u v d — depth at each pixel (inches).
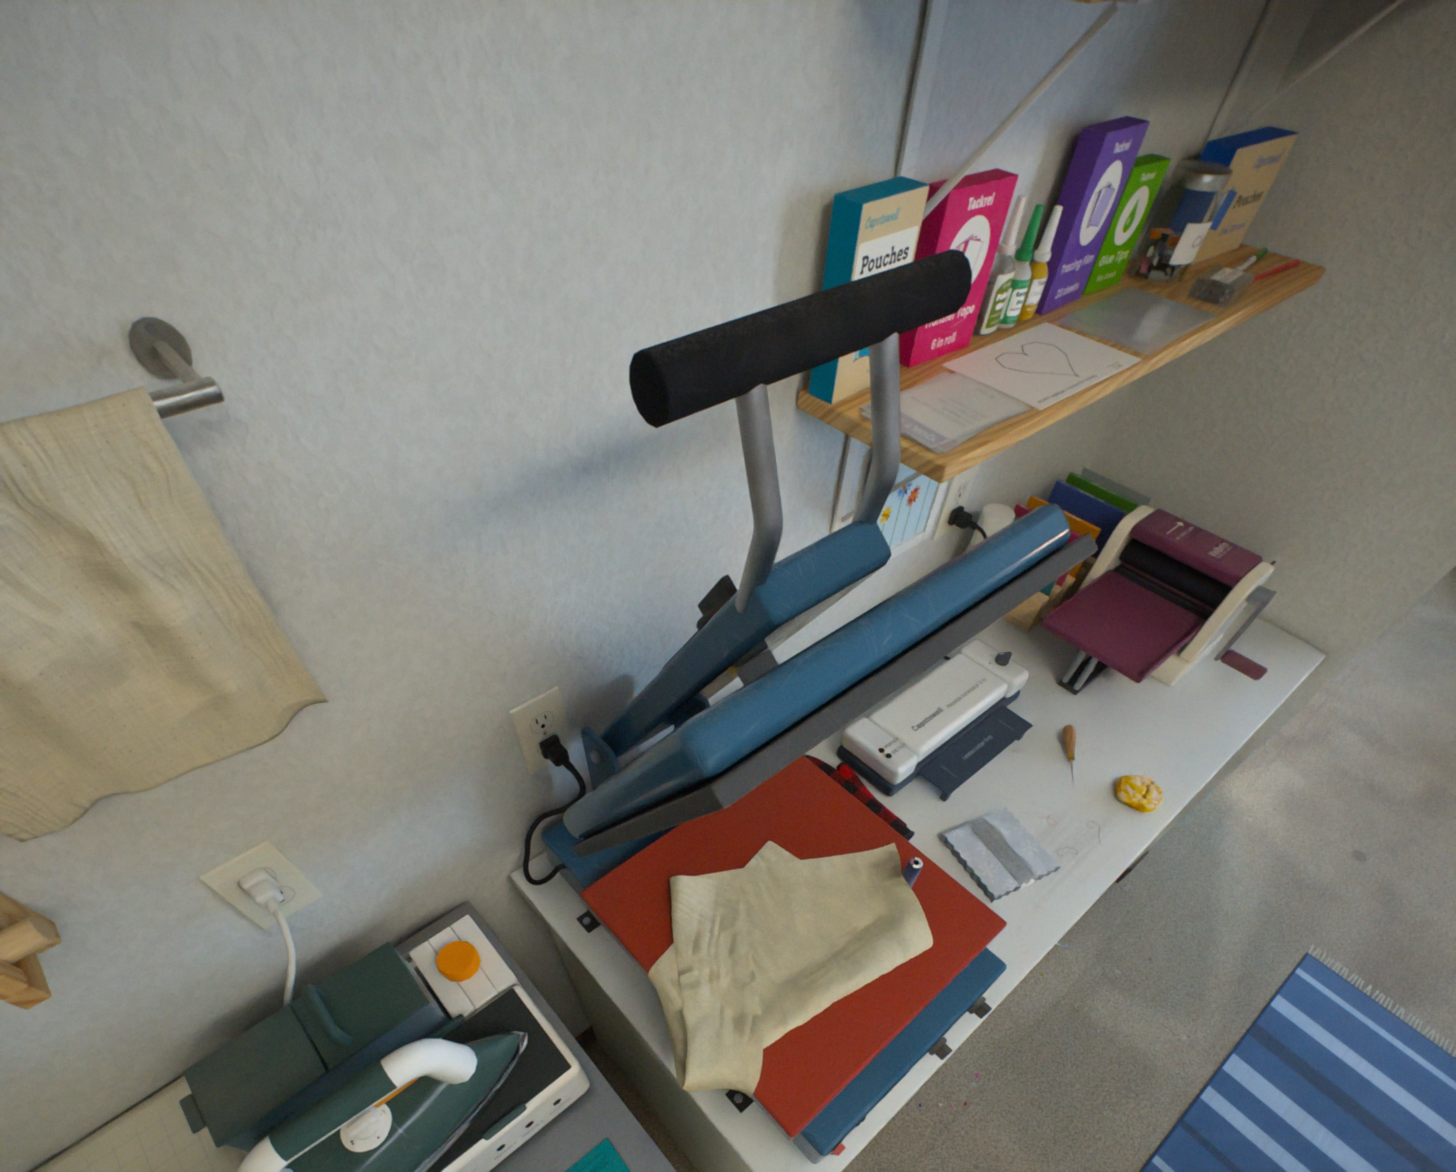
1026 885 38.01
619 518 27.18
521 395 21.41
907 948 30.01
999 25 24.11
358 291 17.03
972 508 47.10
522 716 30.57
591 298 20.90
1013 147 28.23
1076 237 31.91
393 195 16.28
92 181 13.21
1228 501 50.53
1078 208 30.72
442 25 14.98
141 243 14.14
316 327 16.94
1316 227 40.00
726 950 30.24
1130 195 32.77
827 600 18.50
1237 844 82.24
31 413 14.68
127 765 17.54
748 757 14.70
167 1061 30.17
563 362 21.61
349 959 33.98
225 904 26.67
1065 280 33.58
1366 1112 64.83
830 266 24.83
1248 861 80.89
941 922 31.46
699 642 20.29
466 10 15.08
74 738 16.34
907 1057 29.51
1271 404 45.77
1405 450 42.25
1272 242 41.65
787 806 34.97
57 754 16.59
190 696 17.65
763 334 12.88
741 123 20.48
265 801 24.84
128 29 12.37
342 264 16.49
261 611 17.42
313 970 32.71
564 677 31.04
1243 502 49.88
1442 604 110.12
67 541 14.20
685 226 21.37
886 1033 28.47
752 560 16.19
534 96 16.83
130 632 16.00
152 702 17.19
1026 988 71.13
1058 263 32.41
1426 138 35.50
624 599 30.33
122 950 24.92
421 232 17.10
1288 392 44.81
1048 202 31.86
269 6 13.26
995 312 31.45
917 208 24.61
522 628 27.55
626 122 18.49
